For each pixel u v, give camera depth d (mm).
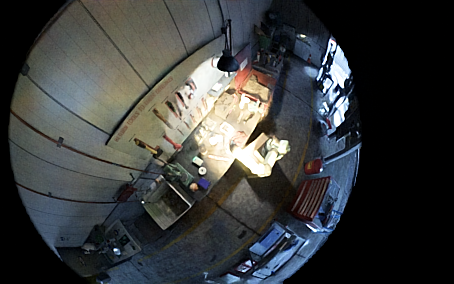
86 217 680
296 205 858
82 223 638
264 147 987
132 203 1302
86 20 147
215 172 1156
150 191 1322
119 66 446
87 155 510
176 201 1463
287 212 968
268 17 1084
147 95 655
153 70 611
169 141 1010
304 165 1243
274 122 1896
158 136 949
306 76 1824
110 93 494
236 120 1314
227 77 1112
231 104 1250
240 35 981
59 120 306
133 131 722
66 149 391
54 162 324
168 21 436
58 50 134
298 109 1719
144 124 766
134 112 651
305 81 1805
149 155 993
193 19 515
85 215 661
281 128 1784
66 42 146
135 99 640
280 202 1242
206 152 1264
